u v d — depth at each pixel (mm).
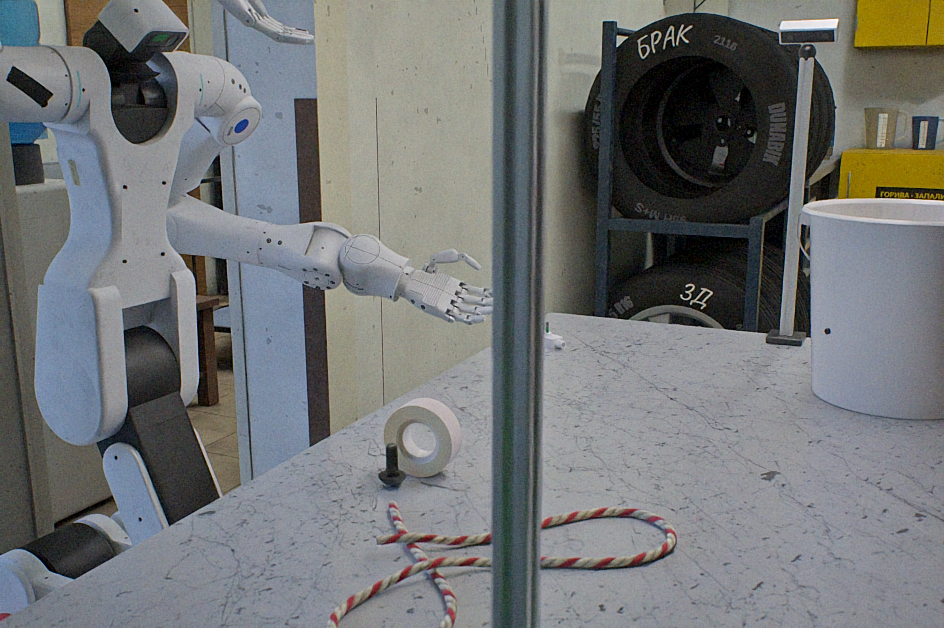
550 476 1092
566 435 1223
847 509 1004
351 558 902
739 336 1713
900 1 4271
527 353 451
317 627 786
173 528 965
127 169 1369
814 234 1328
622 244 3647
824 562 891
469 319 1642
